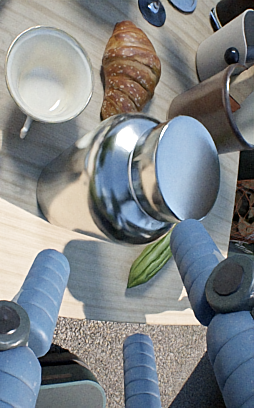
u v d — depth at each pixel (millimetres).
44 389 738
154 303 349
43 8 266
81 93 245
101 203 123
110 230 130
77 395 800
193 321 393
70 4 285
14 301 70
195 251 75
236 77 292
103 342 1143
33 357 57
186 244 81
